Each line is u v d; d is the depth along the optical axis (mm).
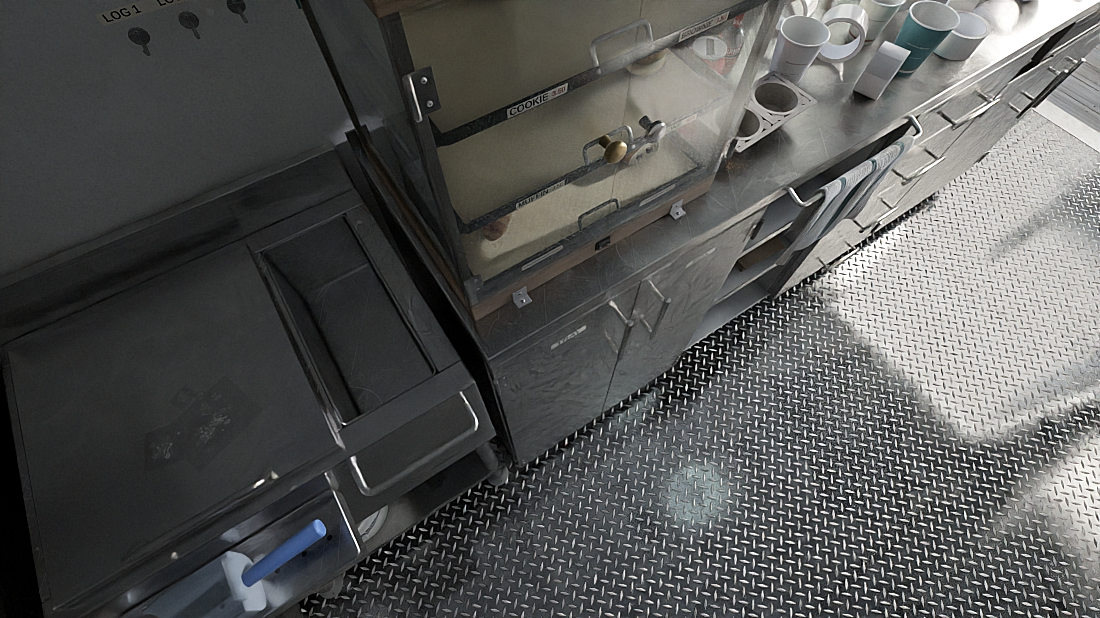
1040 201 2080
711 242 911
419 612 1384
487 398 1148
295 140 863
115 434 731
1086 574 1447
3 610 631
